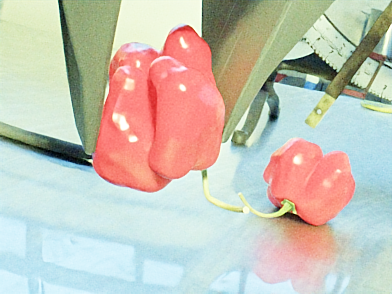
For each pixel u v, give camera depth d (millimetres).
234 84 166
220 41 173
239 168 343
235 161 356
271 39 157
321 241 262
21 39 515
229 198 286
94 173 255
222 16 173
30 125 283
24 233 166
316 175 273
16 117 285
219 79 172
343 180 272
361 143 519
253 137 432
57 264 157
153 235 212
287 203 273
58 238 176
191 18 734
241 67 164
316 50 464
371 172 422
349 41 463
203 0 181
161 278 179
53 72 429
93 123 136
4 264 138
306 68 465
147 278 175
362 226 298
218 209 266
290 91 722
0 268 135
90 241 185
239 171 337
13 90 334
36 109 316
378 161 464
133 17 699
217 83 173
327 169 273
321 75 465
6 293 123
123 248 191
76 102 139
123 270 174
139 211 231
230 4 170
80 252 173
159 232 217
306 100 684
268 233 254
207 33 178
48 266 153
